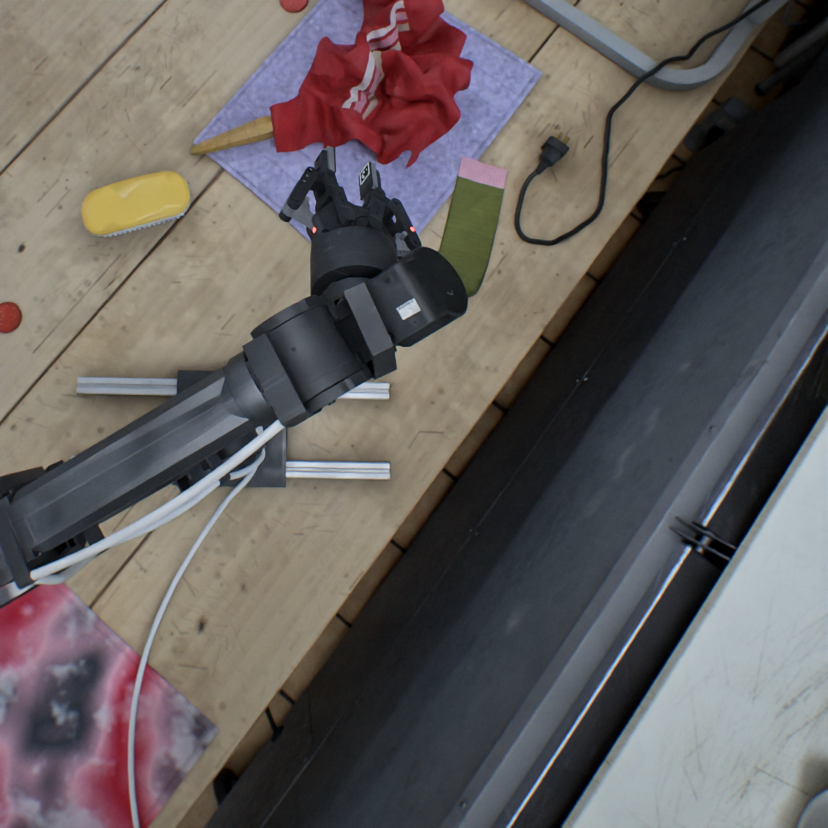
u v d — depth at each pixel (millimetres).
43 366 984
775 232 1011
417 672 1046
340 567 922
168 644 901
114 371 982
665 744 635
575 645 729
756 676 651
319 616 908
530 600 892
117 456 537
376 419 965
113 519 937
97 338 992
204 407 530
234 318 998
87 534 629
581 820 618
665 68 1056
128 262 1017
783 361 788
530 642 819
